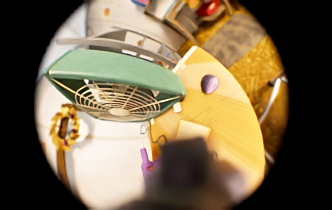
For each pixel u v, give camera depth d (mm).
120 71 96
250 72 240
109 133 381
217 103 121
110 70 85
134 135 486
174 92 161
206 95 149
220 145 95
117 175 241
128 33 757
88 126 297
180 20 623
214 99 128
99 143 300
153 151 294
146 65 147
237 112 77
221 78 111
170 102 229
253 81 229
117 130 428
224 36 366
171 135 257
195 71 182
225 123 98
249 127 50
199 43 775
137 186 248
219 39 448
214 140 111
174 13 326
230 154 67
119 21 469
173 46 1212
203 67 155
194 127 159
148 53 286
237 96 79
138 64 132
